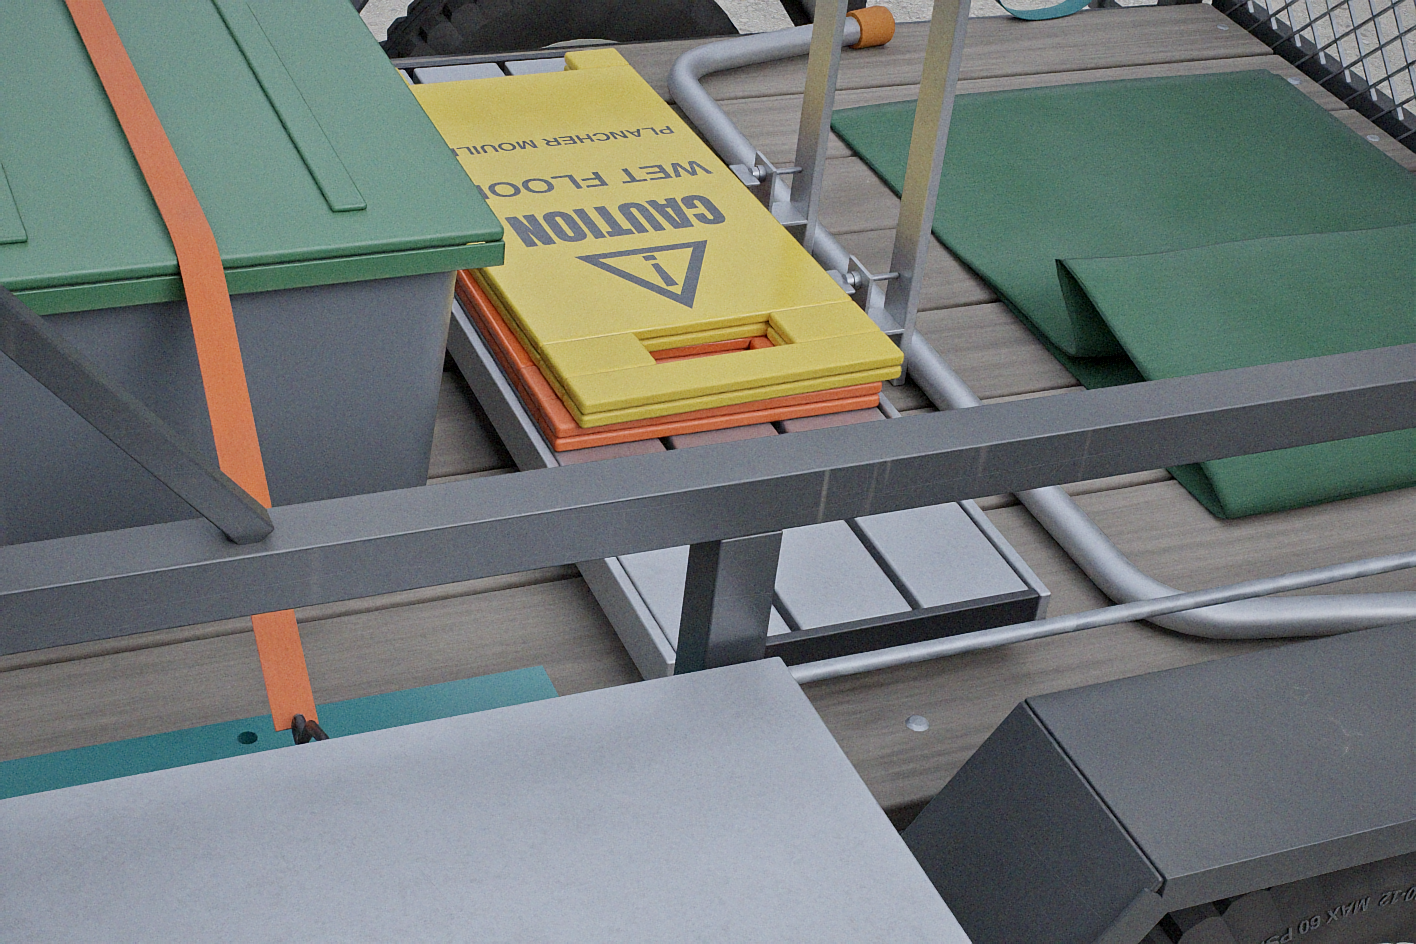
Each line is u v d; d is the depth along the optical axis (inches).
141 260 57.17
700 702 51.88
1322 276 83.65
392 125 64.79
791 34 100.63
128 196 59.78
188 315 59.18
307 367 61.63
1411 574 73.65
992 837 57.18
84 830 46.49
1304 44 108.08
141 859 45.99
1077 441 54.11
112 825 46.69
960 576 66.41
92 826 46.61
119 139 62.34
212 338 56.84
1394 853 56.38
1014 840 56.67
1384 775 57.15
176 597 46.42
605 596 65.45
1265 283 82.52
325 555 47.30
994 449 53.18
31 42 66.74
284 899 45.51
